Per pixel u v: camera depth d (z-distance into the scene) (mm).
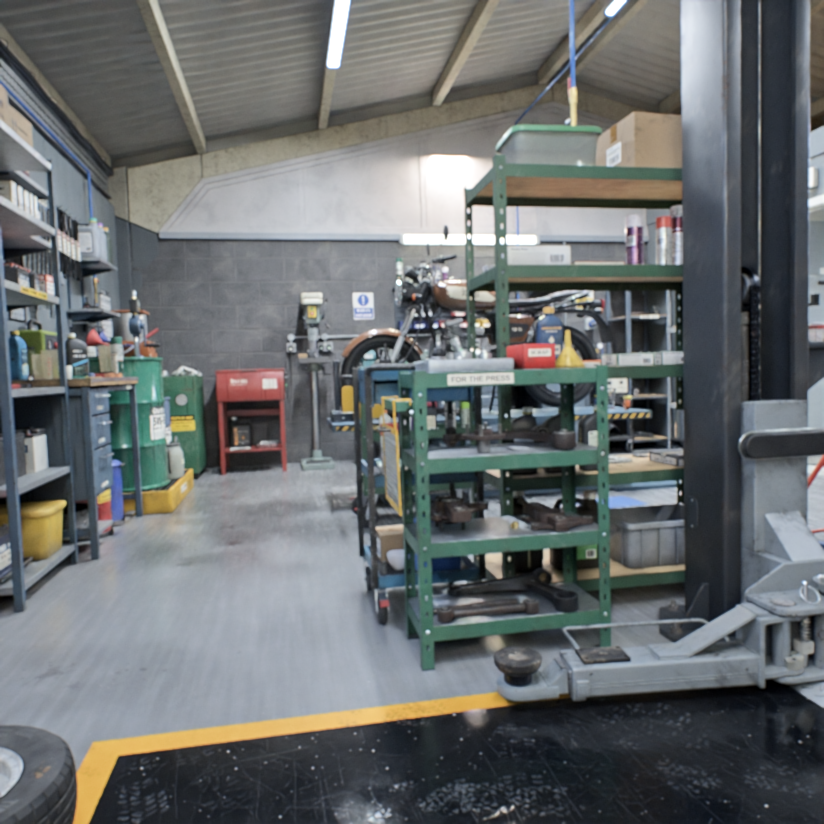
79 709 1824
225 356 6561
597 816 1328
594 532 2074
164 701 1854
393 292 6835
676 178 2407
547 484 2378
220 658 2126
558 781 1443
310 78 5793
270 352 6643
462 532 2097
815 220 5690
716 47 2046
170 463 4903
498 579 2321
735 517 2105
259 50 5029
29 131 3067
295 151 6575
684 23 2200
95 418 3406
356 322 6783
